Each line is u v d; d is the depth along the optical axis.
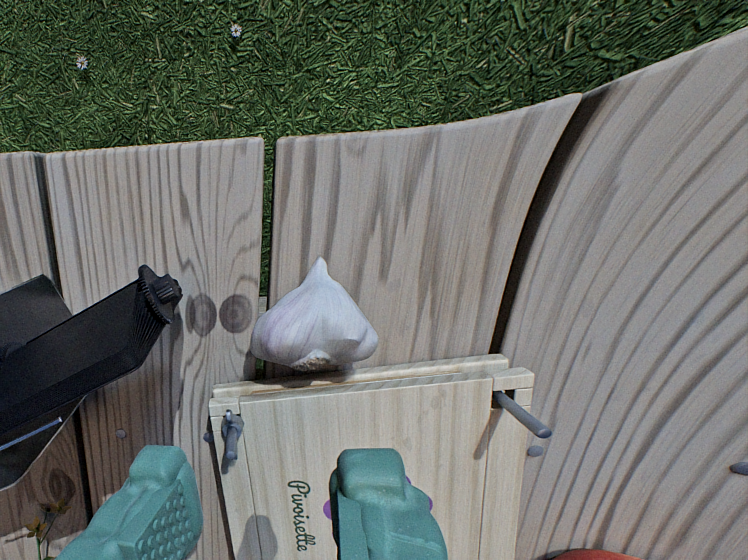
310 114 0.859
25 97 0.932
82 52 0.883
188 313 0.317
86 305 0.328
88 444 0.376
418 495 0.114
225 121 0.888
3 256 0.324
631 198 0.255
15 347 0.247
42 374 0.192
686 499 0.312
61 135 0.949
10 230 0.316
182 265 0.305
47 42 0.887
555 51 0.788
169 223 0.296
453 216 0.266
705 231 0.258
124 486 0.145
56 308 0.313
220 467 0.314
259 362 1.069
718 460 0.300
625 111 0.244
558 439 0.308
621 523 0.324
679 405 0.290
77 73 0.899
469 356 0.296
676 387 0.287
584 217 0.258
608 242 0.262
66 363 0.186
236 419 0.291
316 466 0.301
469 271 0.276
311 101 0.849
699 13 0.778
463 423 0.272
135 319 0.185
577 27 0.780
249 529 0.331
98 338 0.186
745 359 0.279
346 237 0.281
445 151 0.255
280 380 0.312
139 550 0.116
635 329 0.277
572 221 0.260
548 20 0.779
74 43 0.880
